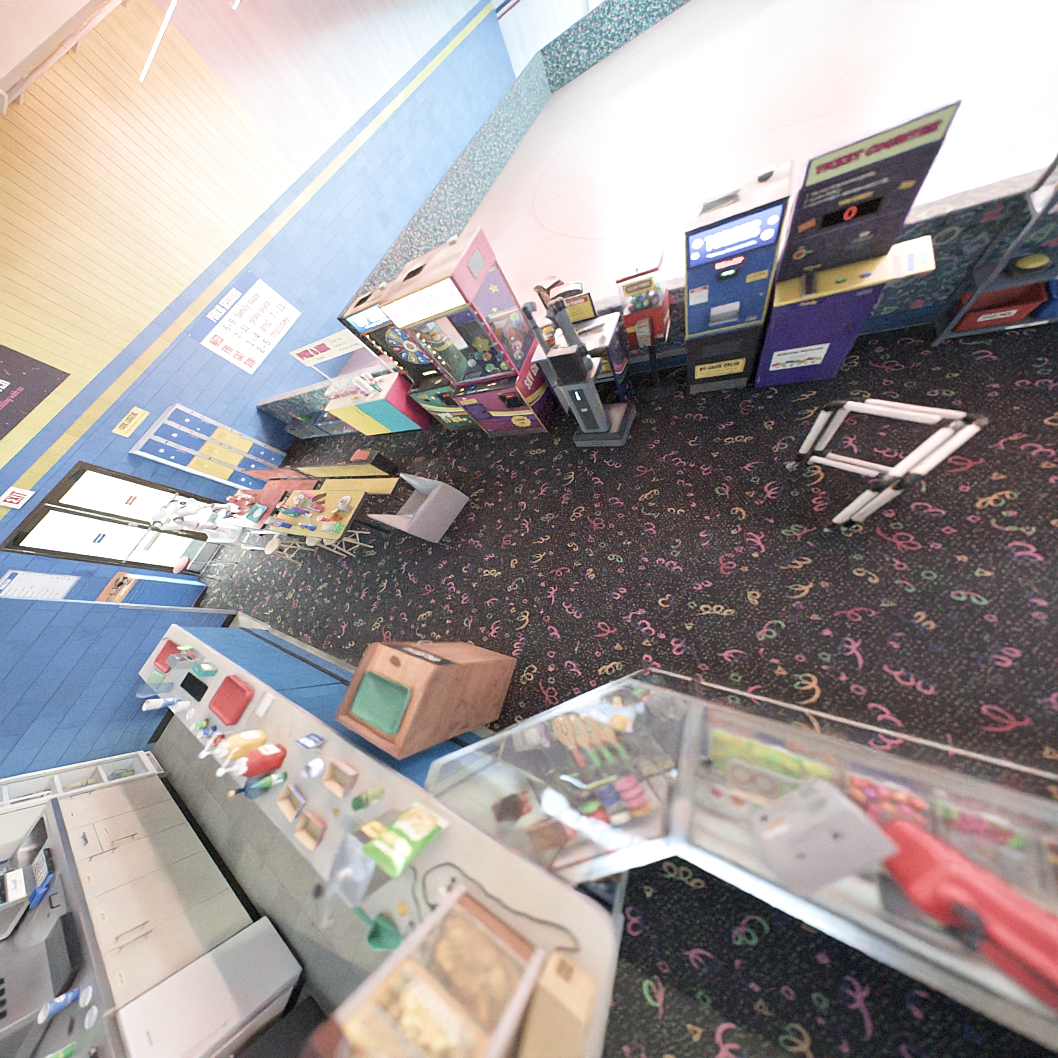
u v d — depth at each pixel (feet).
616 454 10.324
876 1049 4.247
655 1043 5.010
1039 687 4.955
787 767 4.238
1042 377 6.603
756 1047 4.626
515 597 9.581
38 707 11.300
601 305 9.491
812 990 4.636
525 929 3.914
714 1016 4.890
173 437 16.821
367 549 13.670
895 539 6.459
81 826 9.827
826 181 5.390
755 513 7.784
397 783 5.400
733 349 8.179
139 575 17.065
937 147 4.820
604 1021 5.315
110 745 12.847
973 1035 4.025
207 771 11.861
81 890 8.068
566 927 3.769
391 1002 3.018
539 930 3.857
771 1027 4.645
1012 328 7.017
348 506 11.112
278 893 8.657
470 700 6.918
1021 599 5.419
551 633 8.624
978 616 5.539
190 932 7.778
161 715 13.998
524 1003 3.246
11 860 9.769
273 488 17.229
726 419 9.218
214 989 6.815
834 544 6.848
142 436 16.866
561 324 7.322
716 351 8.331
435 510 10.029
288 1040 6.496
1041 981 2.128
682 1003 5.068
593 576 8.831
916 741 4.898
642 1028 5.126
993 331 7.343
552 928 3.816
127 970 6.891
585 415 9.255
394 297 8.107
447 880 4.482
